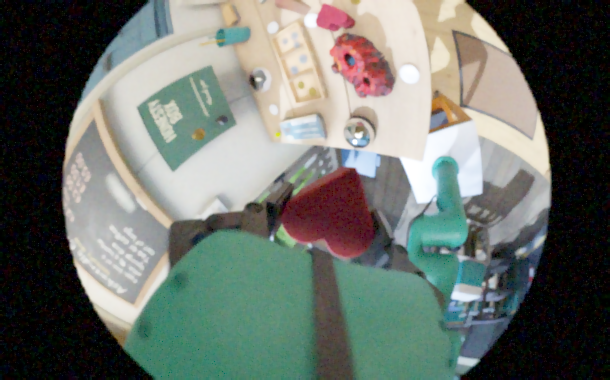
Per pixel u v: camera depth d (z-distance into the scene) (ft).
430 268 0.662
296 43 0.733
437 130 1.026
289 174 3.693
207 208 1.346
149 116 0.480
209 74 0.730
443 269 0.572
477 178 0.850
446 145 1.015
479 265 1.533
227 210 1.556
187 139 0.804
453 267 0.524
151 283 0.716
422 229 0.876
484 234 2.271
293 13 0.511
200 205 1.353
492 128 1.020
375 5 0.256
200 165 1.264
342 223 0.288
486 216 2.059
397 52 0.469
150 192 0.832
